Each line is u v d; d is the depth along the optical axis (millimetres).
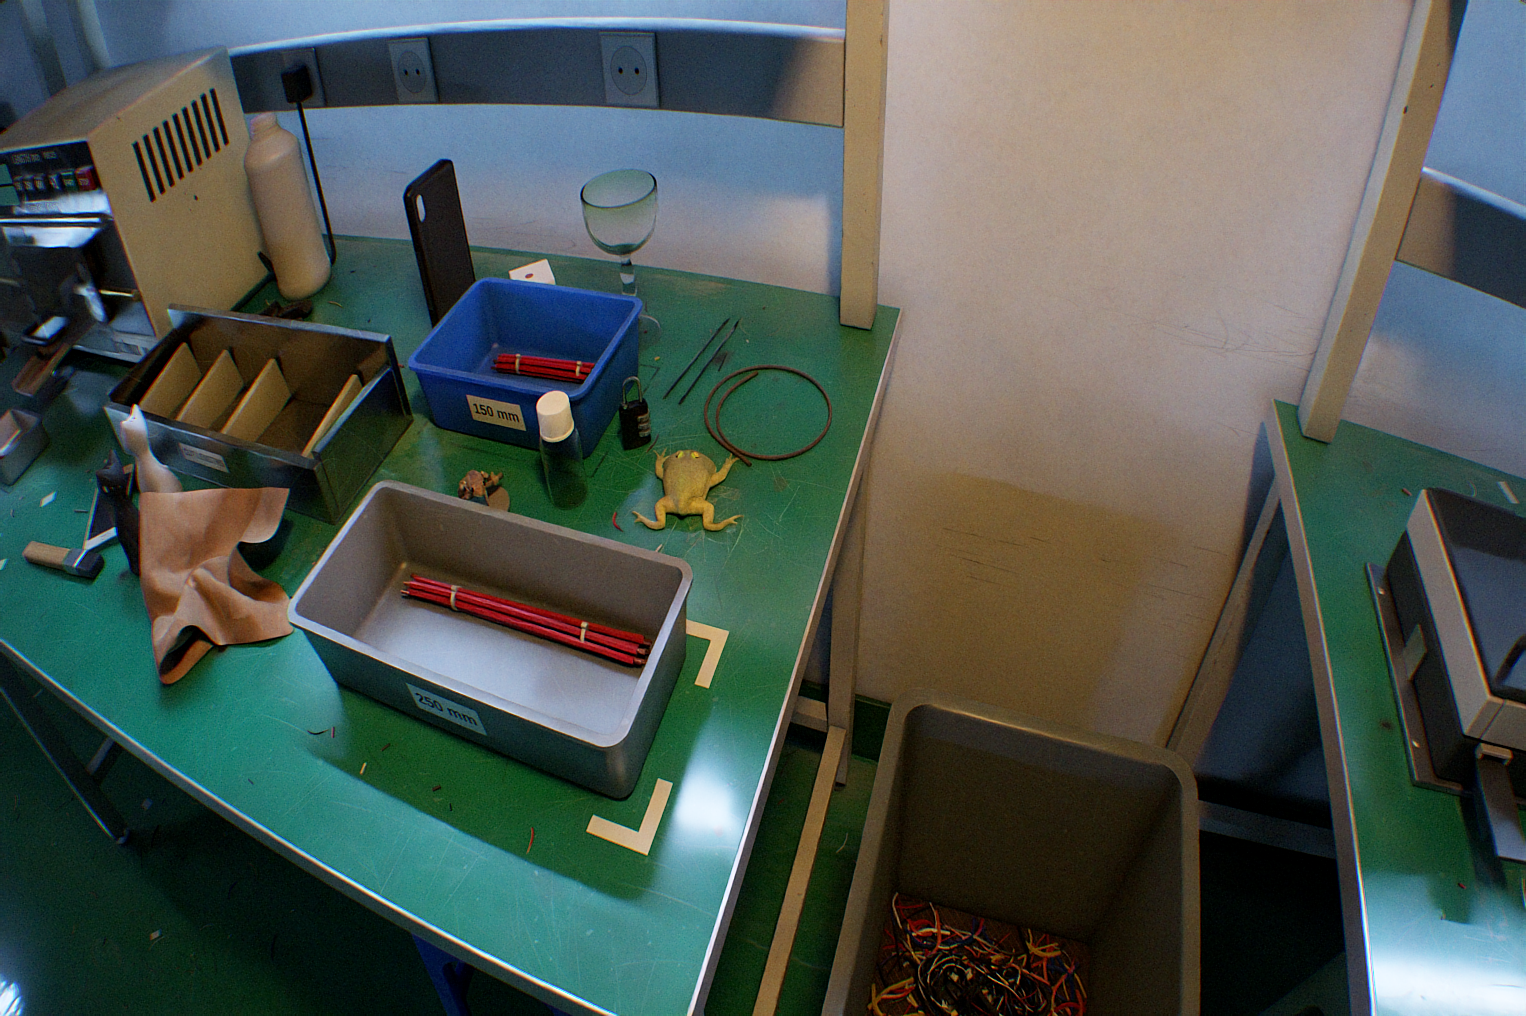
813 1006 1271
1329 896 1321
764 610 703
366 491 808
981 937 1025
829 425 852
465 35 893
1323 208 780
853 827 1474
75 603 710
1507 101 631
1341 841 562
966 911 1057
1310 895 1327
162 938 1277
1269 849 1364
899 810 957
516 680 654
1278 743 1232
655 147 1010
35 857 1346
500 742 595
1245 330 893
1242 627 1021
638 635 662
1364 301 736
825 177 967
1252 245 835
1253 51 723
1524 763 516
